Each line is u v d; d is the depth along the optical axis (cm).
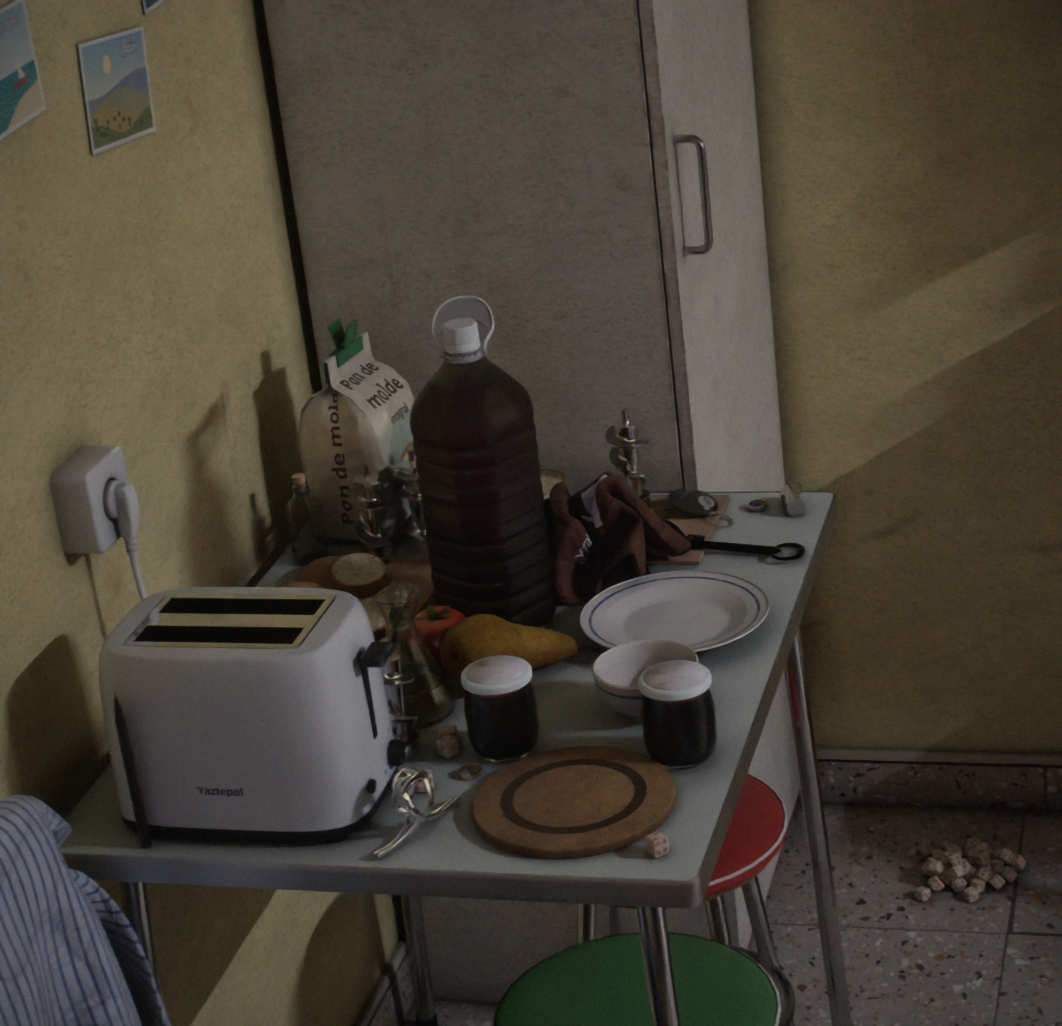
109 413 231.0
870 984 306.4
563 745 219.2
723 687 226.1
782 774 327.8
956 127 305.4
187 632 209.4
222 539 257.3
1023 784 339.8
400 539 266.4
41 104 216.9
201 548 252.0
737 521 261.8
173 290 245.2
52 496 219.5
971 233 310.5
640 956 237.9
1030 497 323.2
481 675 215.9
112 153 231.5
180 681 203.9
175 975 245.4
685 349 268.4
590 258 266.5
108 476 221.9
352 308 276.6
